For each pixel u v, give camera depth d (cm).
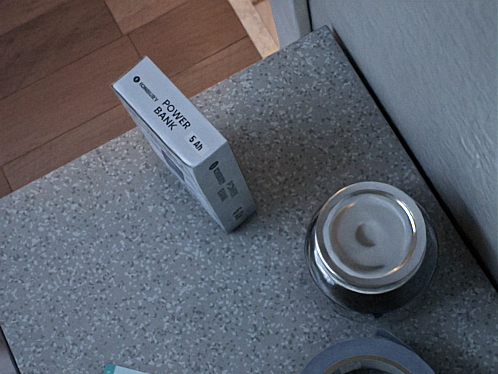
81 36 184.3
